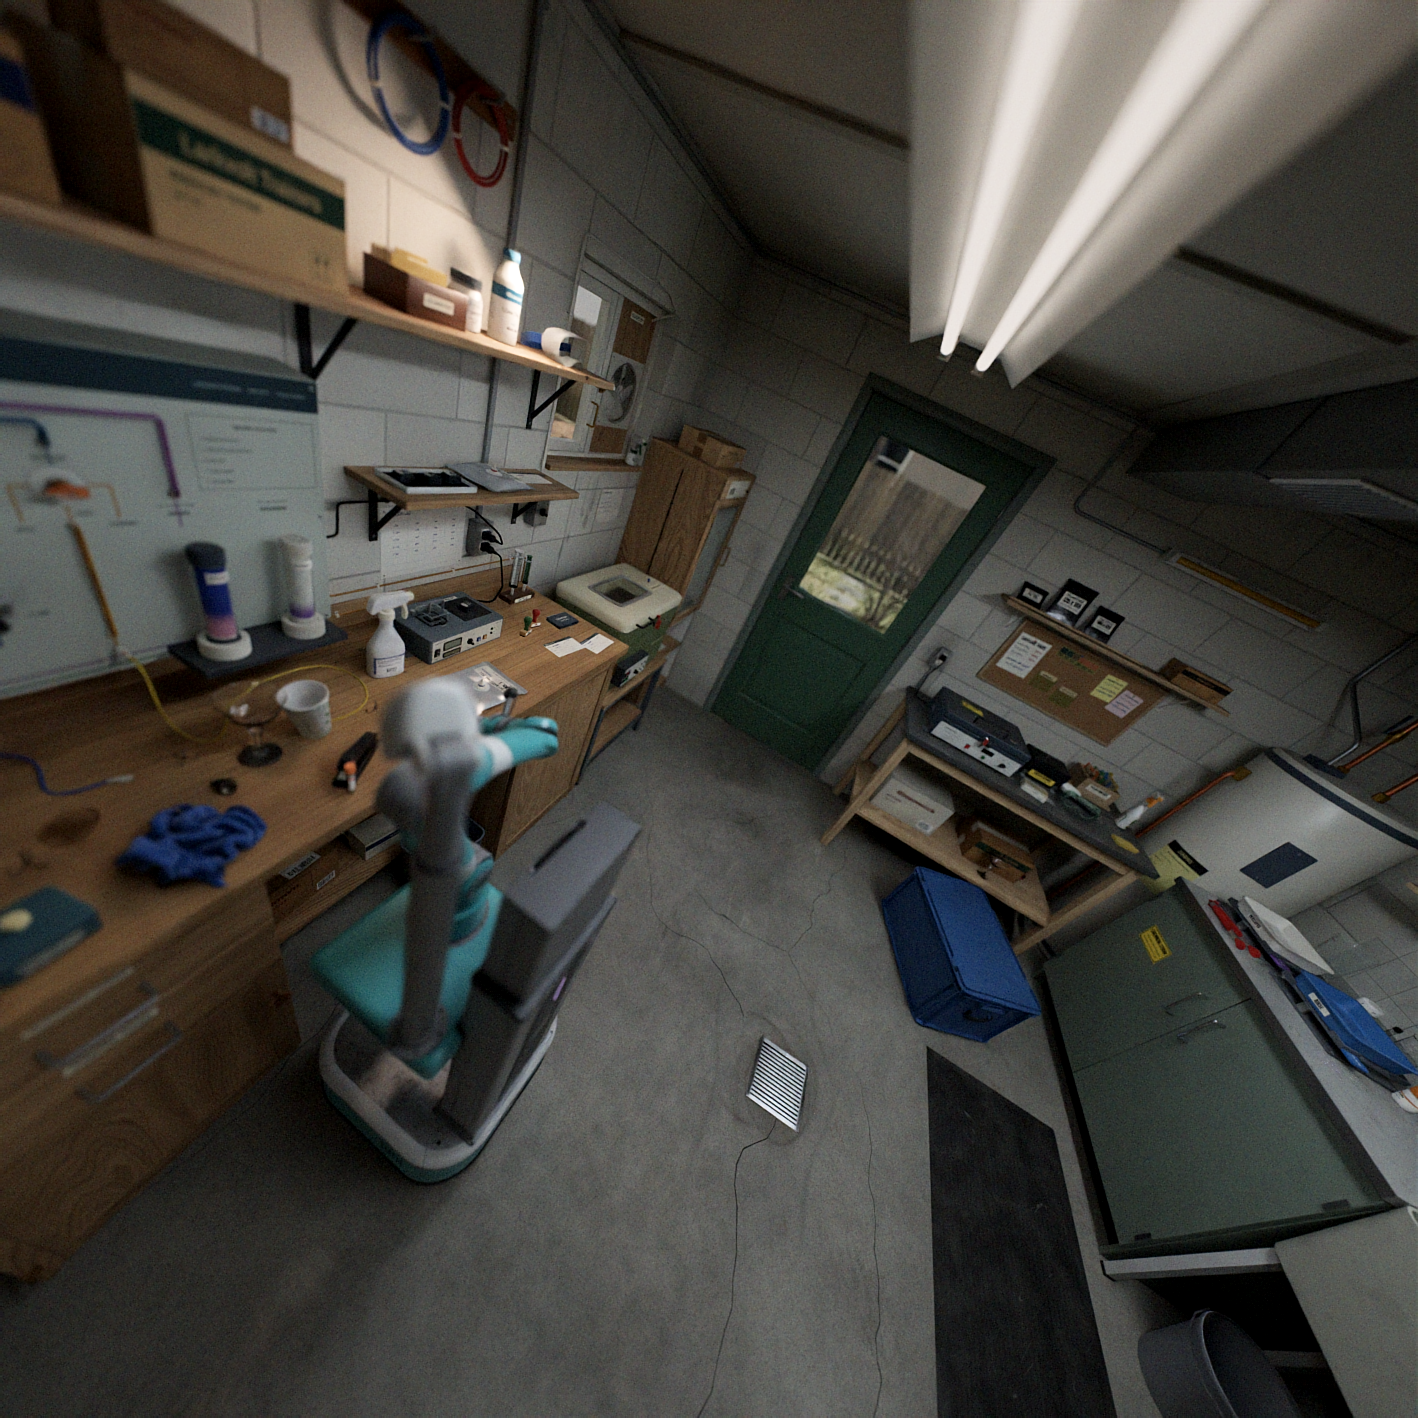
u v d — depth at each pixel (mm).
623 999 1646
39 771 752
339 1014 1152
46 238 609
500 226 1097
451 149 937
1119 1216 1586
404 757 474
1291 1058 1405
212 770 857
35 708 822
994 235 638
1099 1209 1710
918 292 851
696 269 1820
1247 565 1959
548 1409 984
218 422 763
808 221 1634
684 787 2588
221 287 765
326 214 686
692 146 1478
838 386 2226
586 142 1172
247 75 573
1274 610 1948
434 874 503
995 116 448
